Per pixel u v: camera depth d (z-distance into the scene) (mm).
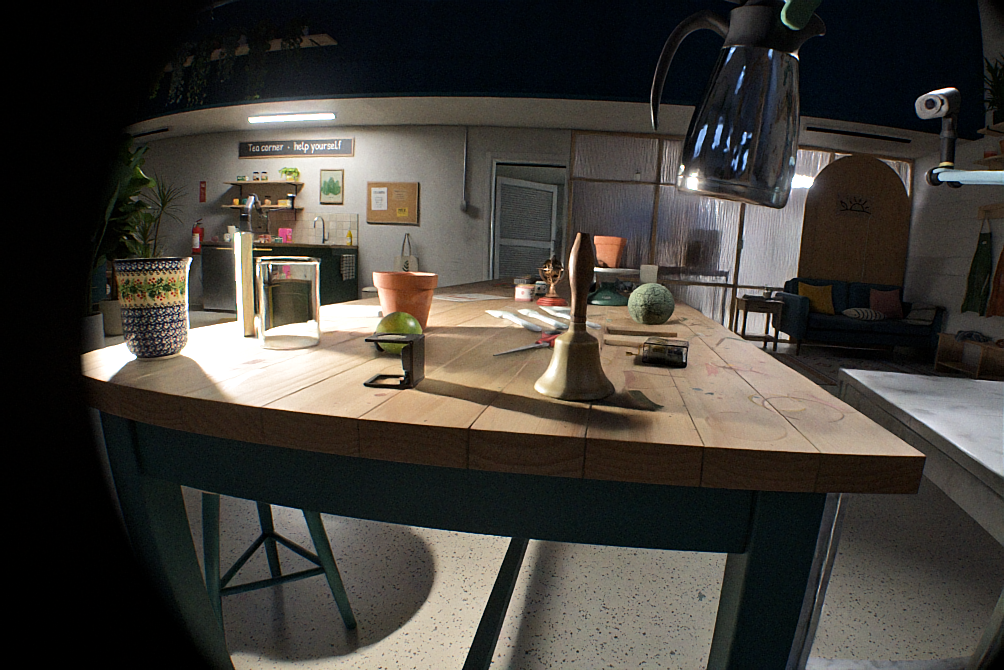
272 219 5631
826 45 3958
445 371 496
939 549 1384
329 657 875
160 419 353
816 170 6469
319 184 5523
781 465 334
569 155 5361
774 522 395
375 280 695
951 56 3896
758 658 420
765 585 406
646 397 445
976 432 439
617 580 1234
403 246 5557
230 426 350
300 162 5509
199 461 424
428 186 5498
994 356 3690
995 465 354
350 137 5422
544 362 567
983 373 3719
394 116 5017
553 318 982
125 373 383
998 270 3782
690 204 9495
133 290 406
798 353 4757
